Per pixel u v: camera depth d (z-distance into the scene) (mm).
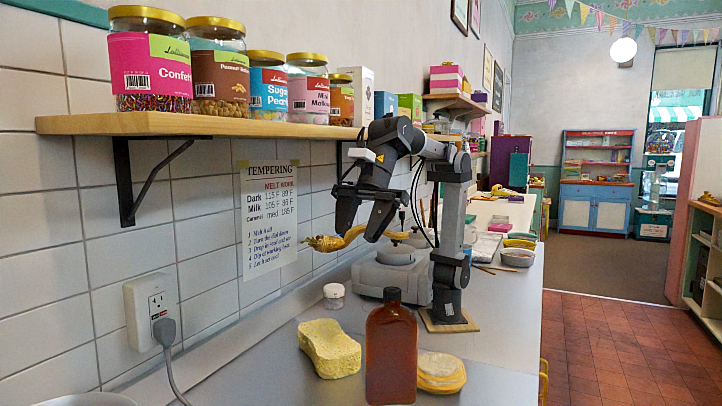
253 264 920
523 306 1119
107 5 594
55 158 538
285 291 1050
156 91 486
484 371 800
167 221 705
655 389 2177
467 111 2563
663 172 5259
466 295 1200
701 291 2934
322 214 1199
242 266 891
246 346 877
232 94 596
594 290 3645
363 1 1372
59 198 545
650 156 5333
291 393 729
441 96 1999
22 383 520
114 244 620
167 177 699
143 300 634
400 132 714
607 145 5765
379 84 1547
